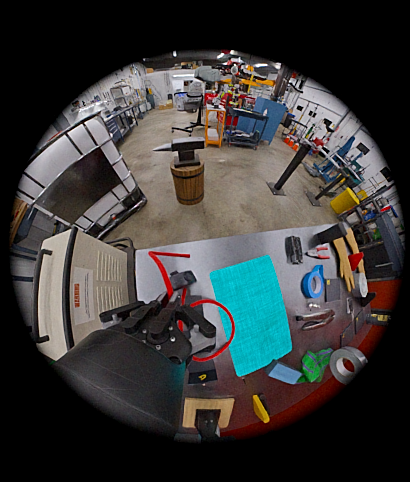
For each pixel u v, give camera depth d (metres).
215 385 0.191
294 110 3.159
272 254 0.332
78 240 0.261
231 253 0.327
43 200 0.348
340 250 0.328
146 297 0.274
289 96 2.809
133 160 1.798
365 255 1.039
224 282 0.298
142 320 0.082
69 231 0.239
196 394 0.176
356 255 0.293
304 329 0.238
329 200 1.796
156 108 4.720
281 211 1.480
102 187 0.741
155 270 0.300
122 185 0.911
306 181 1.899
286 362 0.212
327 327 0.244
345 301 0.275
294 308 0.276
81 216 0.760
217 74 2.388
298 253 0.321
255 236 0.349
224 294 0.287
